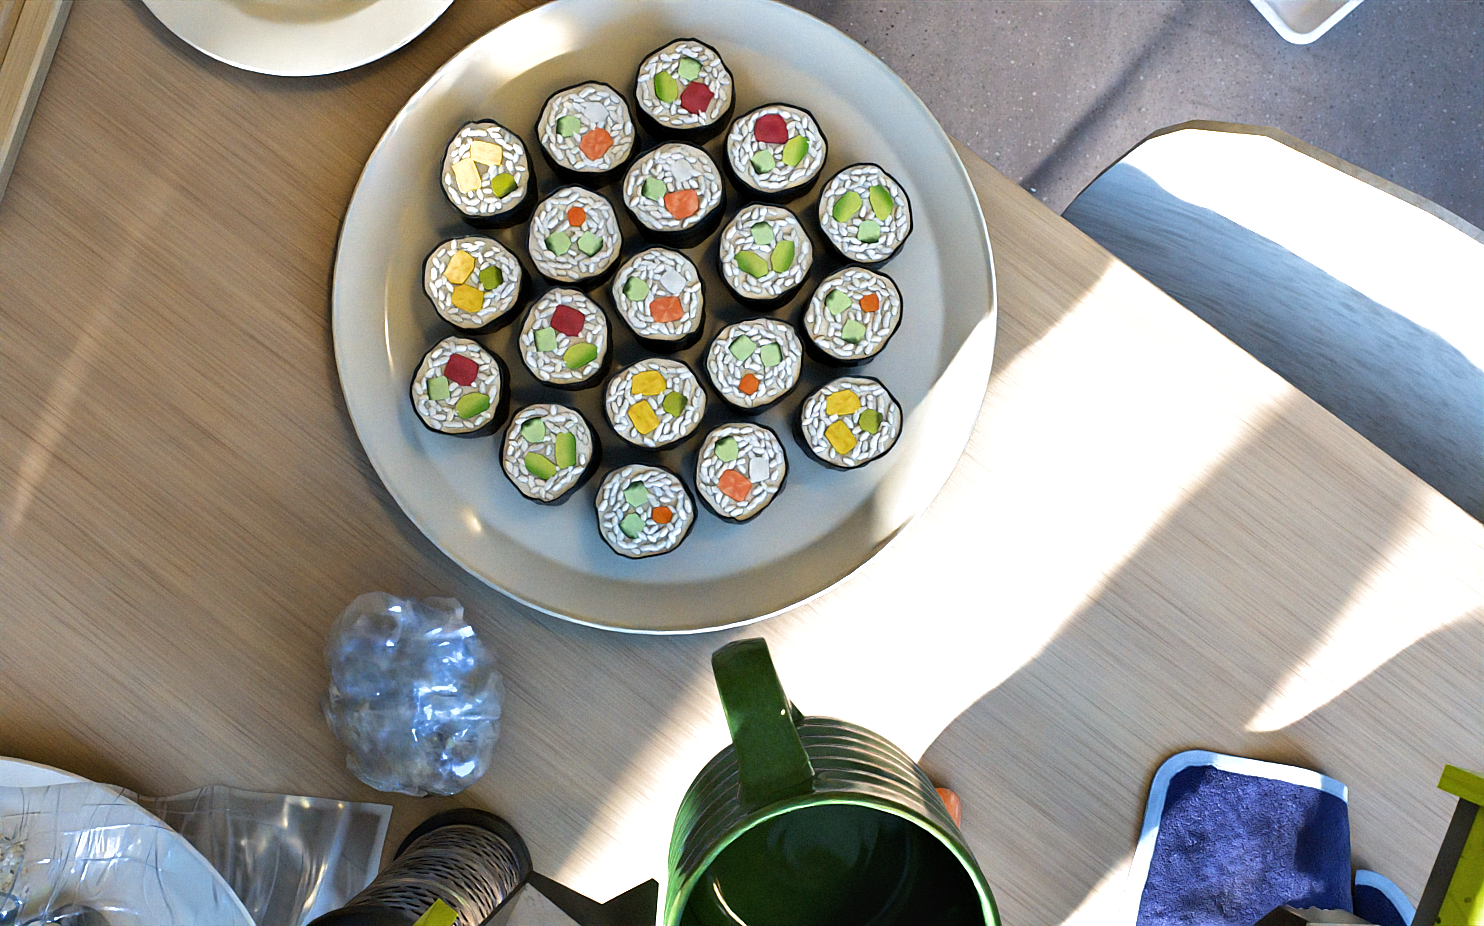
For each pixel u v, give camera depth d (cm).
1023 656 61.2
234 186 62.3
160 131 62.4
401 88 62.6
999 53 140.7
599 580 60.2
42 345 61.8
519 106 61.7
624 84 61.8
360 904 45.8
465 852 54.7
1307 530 61.7
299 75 61.1
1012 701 61.1
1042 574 61.5
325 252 62.1
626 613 59.6
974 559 61.5
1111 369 62.1
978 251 60.6
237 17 61.3
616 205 61.5
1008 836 60.7
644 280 58.8
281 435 61.6
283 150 62.4
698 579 60.4
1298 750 61.1
